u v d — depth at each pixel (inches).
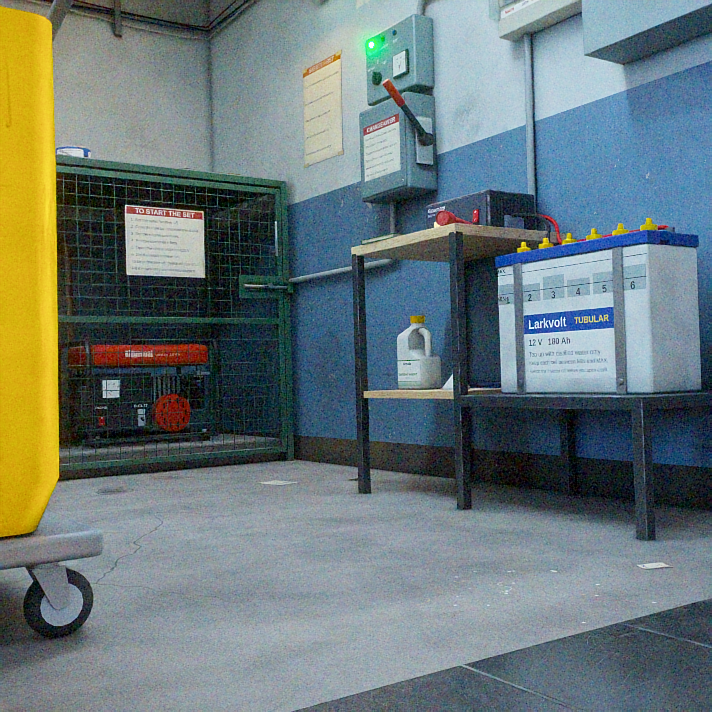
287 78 160.59
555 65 108.20
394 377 135.40
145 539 84.06
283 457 163.38
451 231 96.95
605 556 70.65
